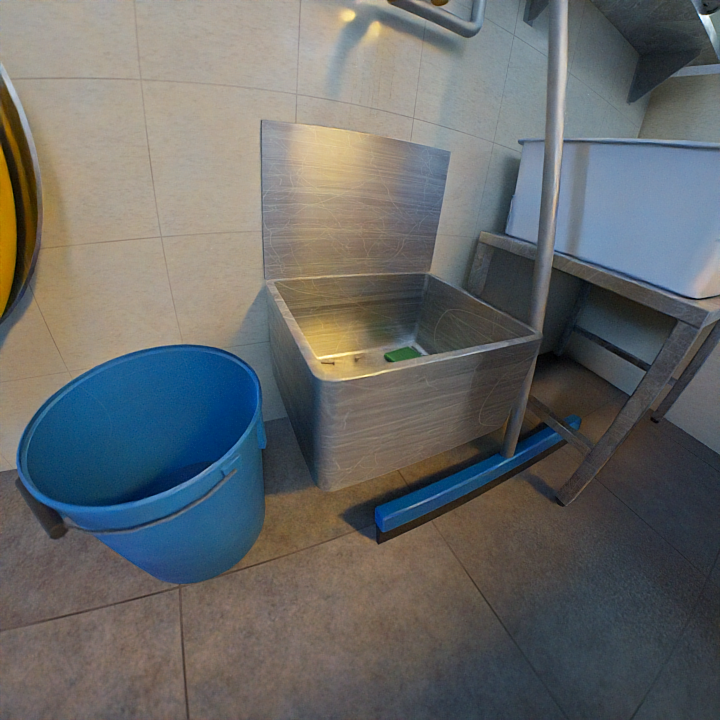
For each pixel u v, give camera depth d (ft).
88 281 1.162
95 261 1.137
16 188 0.762
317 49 1.067
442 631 1.051
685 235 0.963
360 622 1.072
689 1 1.055
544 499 1.655
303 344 0.997
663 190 0.993
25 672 0.695
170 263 1.301
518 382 1.353
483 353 1.087
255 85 1.059
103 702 0.697
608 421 2.351
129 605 0.984
